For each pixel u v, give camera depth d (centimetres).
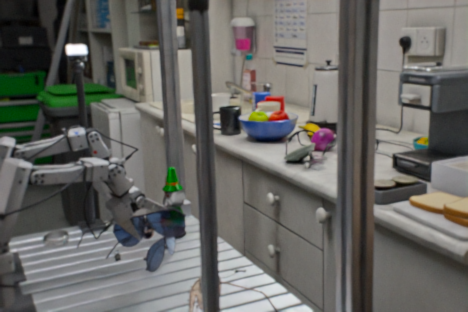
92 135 116.4
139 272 124.6
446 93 138.3
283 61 272.1
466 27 173.6
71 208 366.8
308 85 254.9
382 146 182.5
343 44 81.9
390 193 126.7
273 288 115.3
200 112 74.9
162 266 127.1
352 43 80.0
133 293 115.2
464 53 175.2
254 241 186.3
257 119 195.1
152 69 299.6
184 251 134.9
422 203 119.6
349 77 81.5
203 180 76.9
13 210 94.3
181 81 307.2
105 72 442.4
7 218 93.9
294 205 159.6
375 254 129.1
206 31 73.3
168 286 117.6
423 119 193.3
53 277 124.4
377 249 128.2
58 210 413.7
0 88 513.9
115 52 395.3
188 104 289.1
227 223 205.3
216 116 238.9
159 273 123.7
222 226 210.0
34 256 135.5
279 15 270.7
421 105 143.4
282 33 270.0
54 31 546.0
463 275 106.5
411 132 199.0
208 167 77.3
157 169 277.4
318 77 207.9
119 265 128.5
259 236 182.5
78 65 142.2
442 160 144.2
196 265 127.1
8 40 541.6
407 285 120.7
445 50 181.6
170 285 118.0
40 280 123.3
